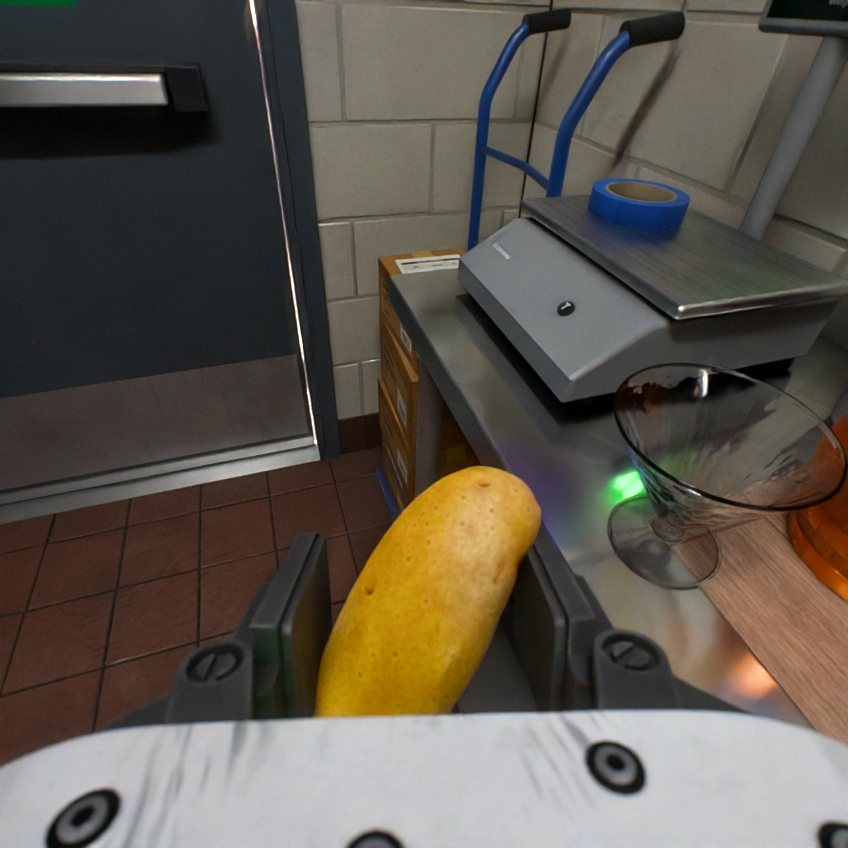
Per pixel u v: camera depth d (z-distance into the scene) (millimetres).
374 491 1510
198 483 1505
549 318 488
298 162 1032
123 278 1142
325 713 106
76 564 1279
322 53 938
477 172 1048
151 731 52
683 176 778
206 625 1169
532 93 1105
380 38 952
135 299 1180
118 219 1065
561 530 357
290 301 1311
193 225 1120
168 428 1432
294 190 1063
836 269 592
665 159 803
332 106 998
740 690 276
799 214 618
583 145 992
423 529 108
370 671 103
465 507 109
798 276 464
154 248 1124
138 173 1025
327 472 1562
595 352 436
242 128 1034
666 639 297
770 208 547
